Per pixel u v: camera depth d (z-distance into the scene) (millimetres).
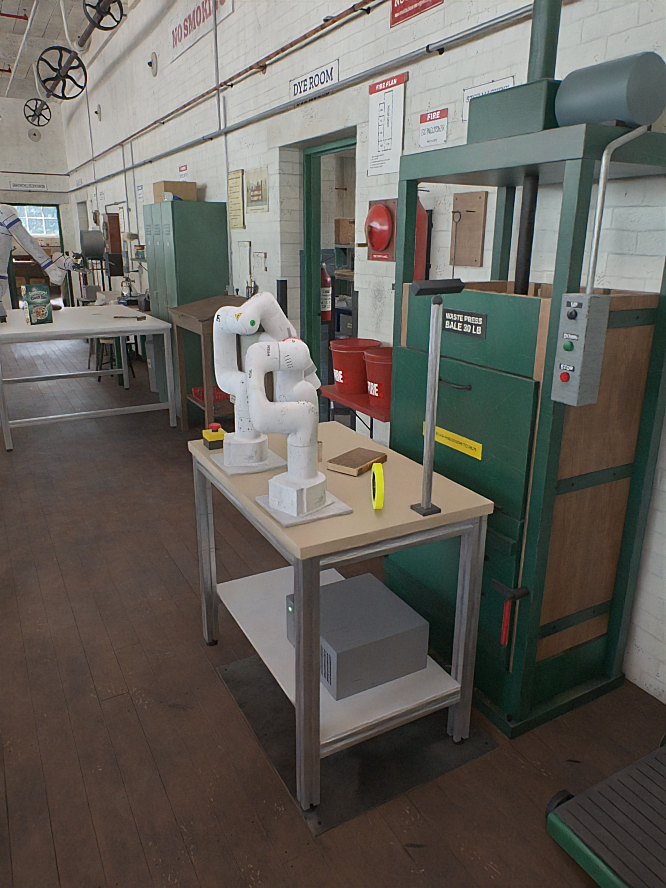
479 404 1959
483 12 2495
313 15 3592
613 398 1929
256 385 1649
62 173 11812
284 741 2027
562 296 1634
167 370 5185
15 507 3763
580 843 1595
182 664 2394
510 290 2436
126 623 2645
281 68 4010
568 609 2104
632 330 1888
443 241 2890
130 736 2048
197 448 2213
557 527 1961
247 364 1698
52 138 11589
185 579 2989
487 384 1916
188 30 5297
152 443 4951
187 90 5574
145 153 7040
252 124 4501
